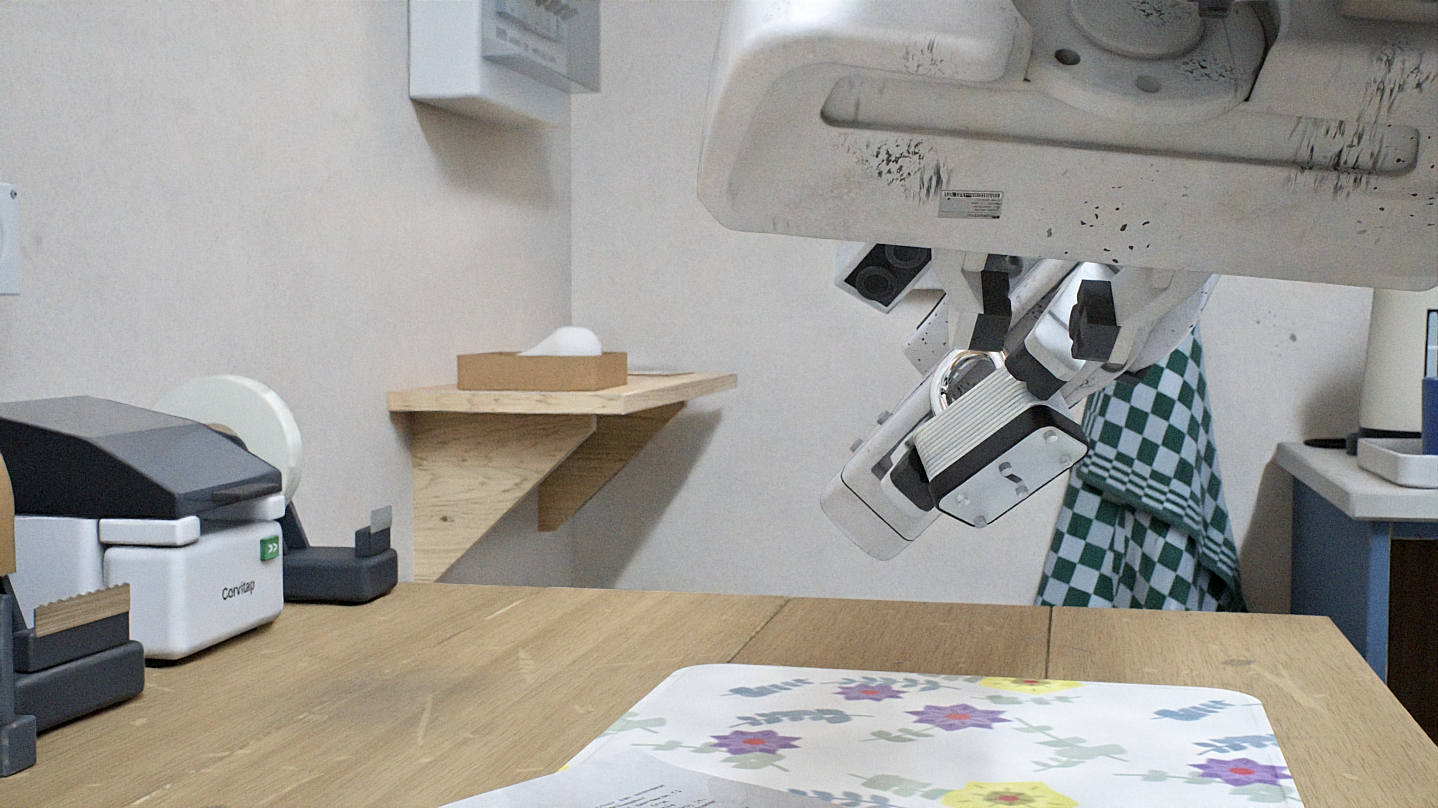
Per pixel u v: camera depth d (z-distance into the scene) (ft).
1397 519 4.770
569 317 7.149
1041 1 1.276
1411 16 1.241
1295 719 2.350
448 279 5.759
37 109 3.466
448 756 2.152
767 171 1.331
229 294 4.265
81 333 3.631
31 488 2.686
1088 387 1.945
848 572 7.000
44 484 2.682
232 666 2.700
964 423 1.642
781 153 1.317
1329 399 6.551
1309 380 6.562
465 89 5.339
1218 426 6.646
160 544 2.655
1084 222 1.355
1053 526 6.808
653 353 7.122
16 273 3.187
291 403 4.613
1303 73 1.231
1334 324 6.530
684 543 7.144
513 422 5.377
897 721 2.313
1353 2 1.235
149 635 2.665
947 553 6.907
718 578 7.122
